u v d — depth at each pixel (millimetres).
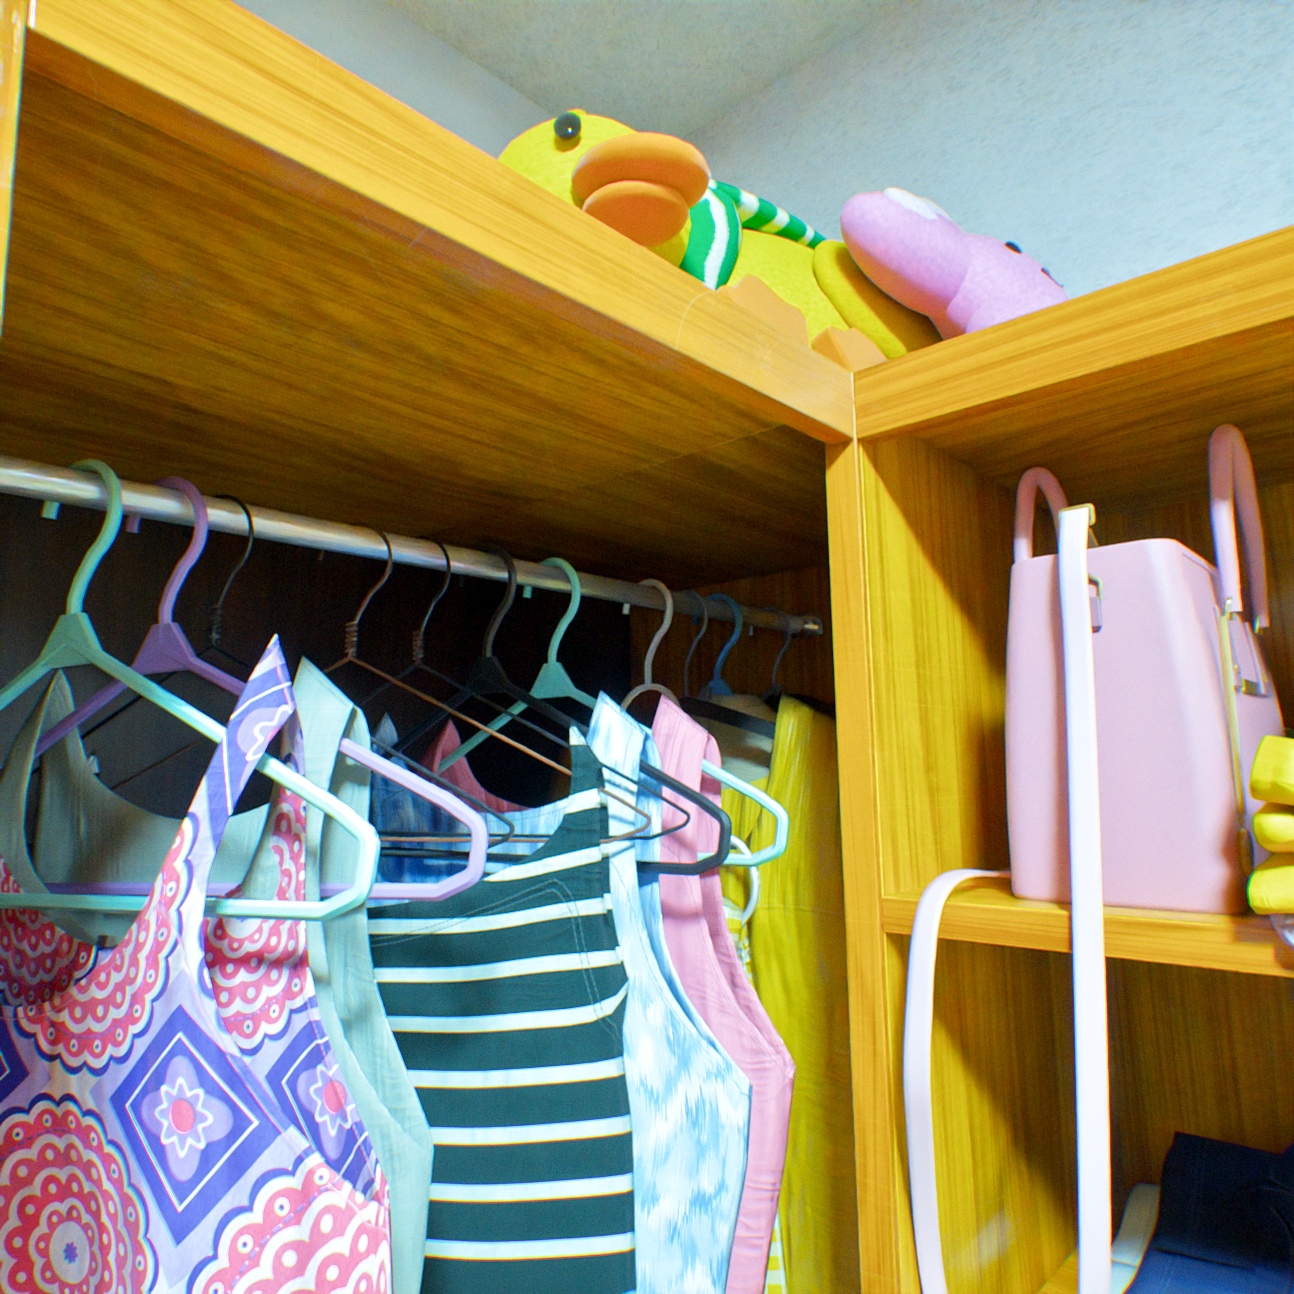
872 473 569
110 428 582
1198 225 808
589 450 636
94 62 256
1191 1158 663
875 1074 513
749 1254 574
